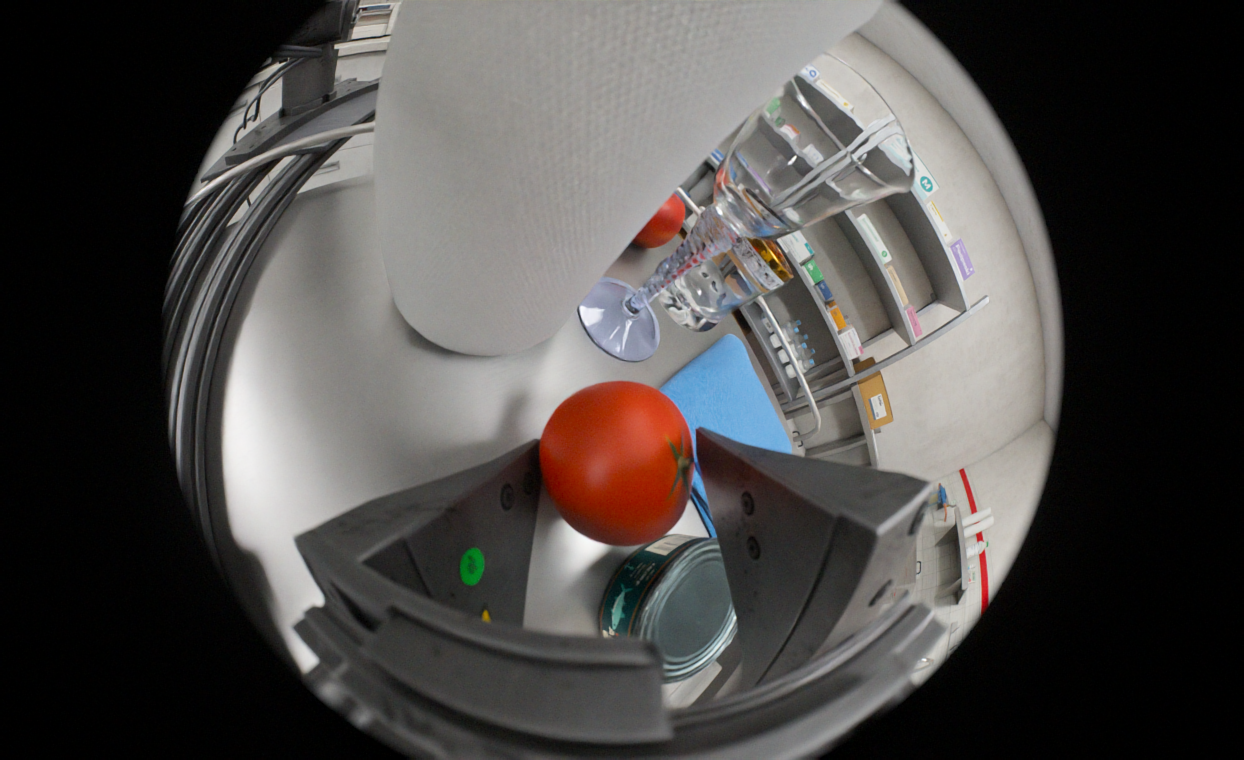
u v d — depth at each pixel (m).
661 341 0.182
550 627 0.066
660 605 0.069
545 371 0.124
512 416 0.105
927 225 0.404
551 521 0.093
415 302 0.061
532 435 0.107
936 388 0.664
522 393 0.113
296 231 0.057
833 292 1.131
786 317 1.411
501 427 0.101
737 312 1.491
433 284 0.053
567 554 0.089
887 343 0.925
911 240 0.624
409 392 0.083
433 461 0.079
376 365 0.078
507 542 0.053
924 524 0.477
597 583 0.088
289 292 0.053
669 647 0.059
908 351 0.616
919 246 0.565
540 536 0.088
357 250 0.084
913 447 0.807
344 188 0.083
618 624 0.066
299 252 0.058
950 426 0.560
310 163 0.055
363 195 0.092
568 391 0.126
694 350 0.201
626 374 0.151
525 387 0.115
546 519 0.093
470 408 0.096
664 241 0.205
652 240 0.201
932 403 0.691
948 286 0.422
